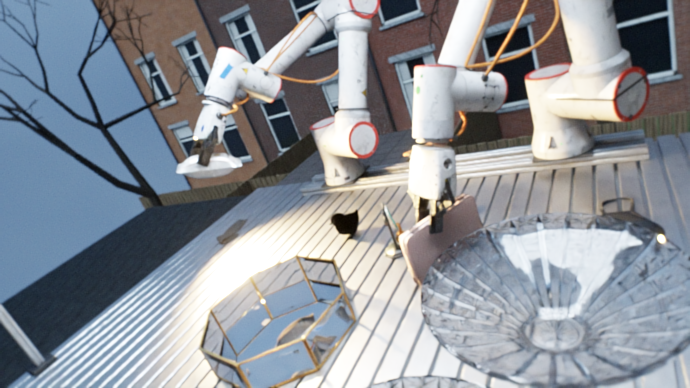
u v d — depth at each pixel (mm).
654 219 787
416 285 864
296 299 961
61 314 3706
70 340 1184
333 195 1480
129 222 5770
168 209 5662
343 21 1250
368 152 1313
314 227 1294
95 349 1095
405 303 823
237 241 1416
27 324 3773
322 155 1453
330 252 1115
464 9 897
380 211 1236
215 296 1119
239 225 1525
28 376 1083
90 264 4701
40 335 3462
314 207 1442
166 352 971
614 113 877
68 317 3593
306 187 1567
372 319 815
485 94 806
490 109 843
